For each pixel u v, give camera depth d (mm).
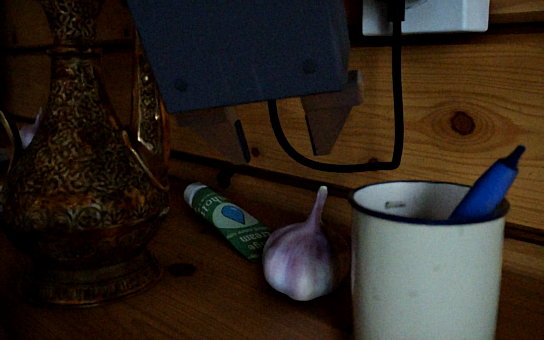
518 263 373
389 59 431
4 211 317
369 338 244
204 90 256
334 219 497
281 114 532
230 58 245
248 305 322
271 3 228
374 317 239
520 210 368
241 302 326
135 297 335
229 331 292
